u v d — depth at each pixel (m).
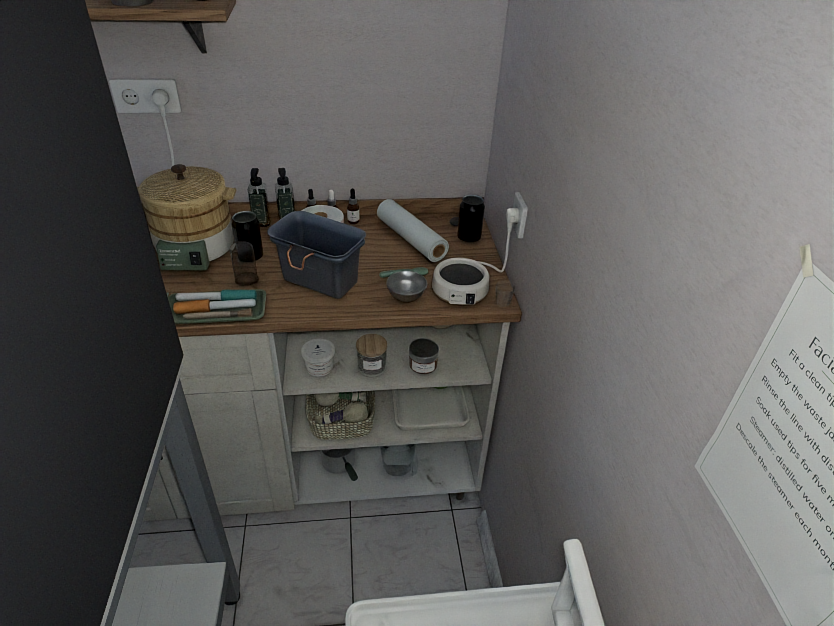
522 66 1.337
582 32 1.002
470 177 1.706
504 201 1.534
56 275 0.693
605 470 0.983
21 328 0.619
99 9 1.200
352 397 1.805
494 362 1.574
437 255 1.548
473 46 1.483
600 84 0.941
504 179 1.526
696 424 0.717
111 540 0.824
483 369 1.639
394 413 1.809
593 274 0.999
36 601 0.633
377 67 1.489
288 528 1.894
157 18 1.221
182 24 1.382
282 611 1.695
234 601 1.698
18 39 0.628
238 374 1.464
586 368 1.045
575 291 1.081
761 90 0.583
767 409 0.589
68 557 0.704
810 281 0.529
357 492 1.869
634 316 0.861
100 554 0.789
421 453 1.994
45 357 0.664
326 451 1.979
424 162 1.662
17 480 0.605
